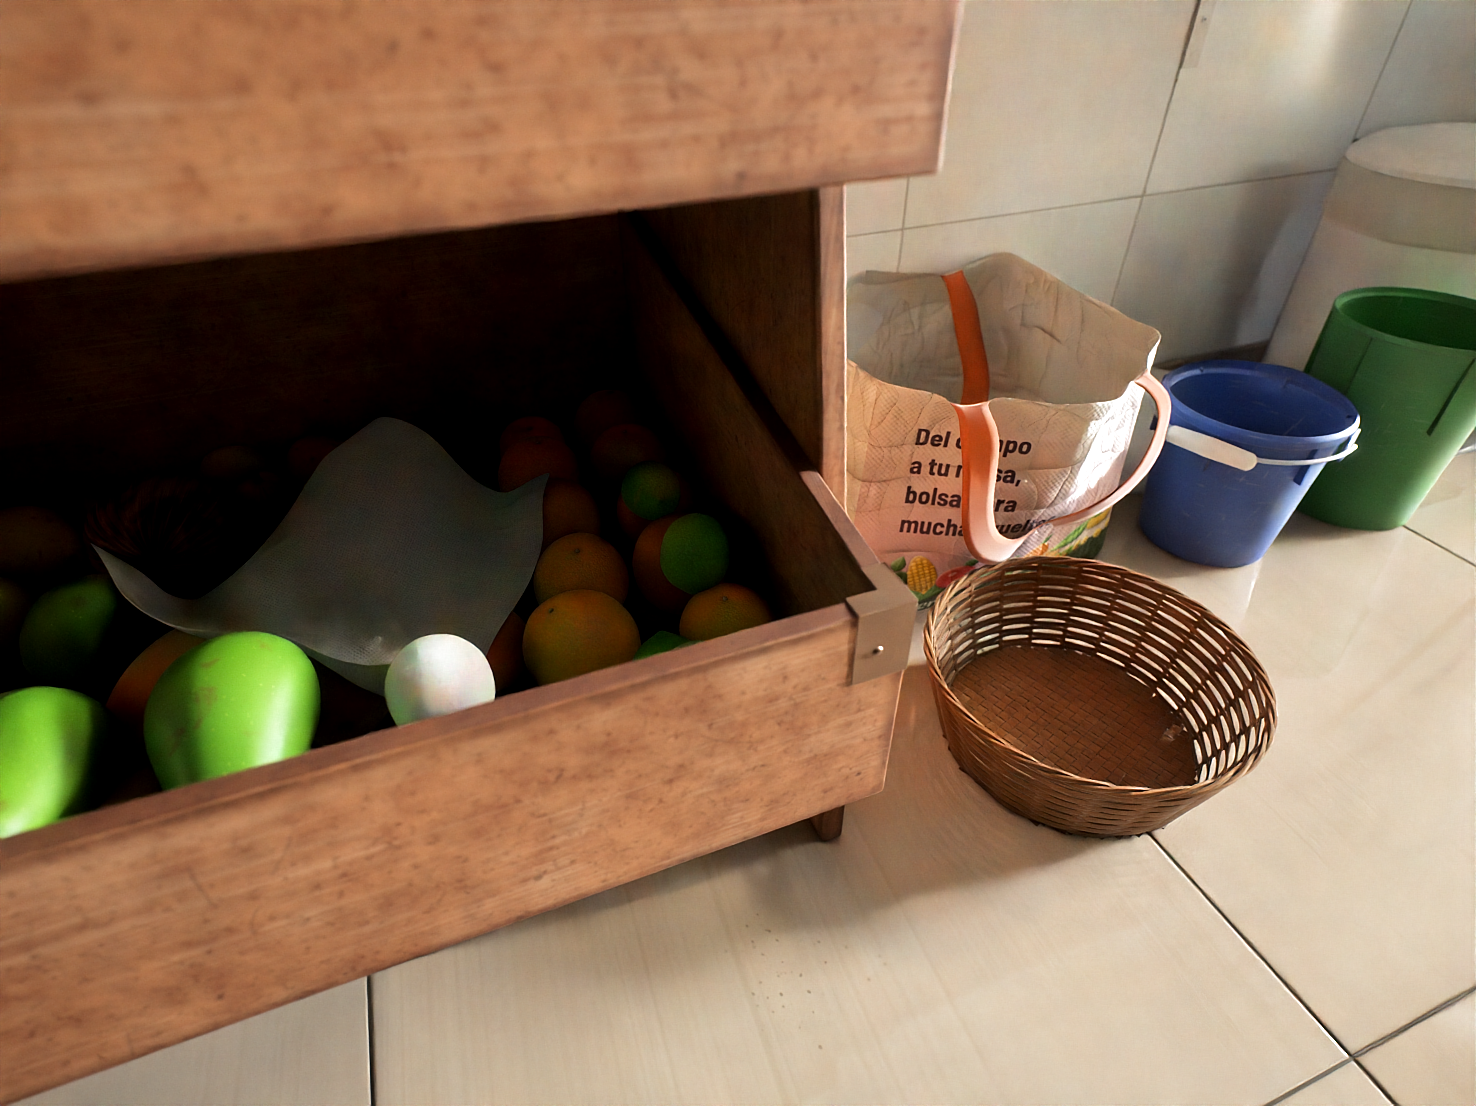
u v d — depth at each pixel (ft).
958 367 3.480
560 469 2.313
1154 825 2.141
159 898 1.138
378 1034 1.826
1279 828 2.215
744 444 1.883
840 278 1.471
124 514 1.919
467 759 1.204
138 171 0.756
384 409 2.569
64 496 2.373
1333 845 2.174
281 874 1.199
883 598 1.381
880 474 2.457
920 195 3.047
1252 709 2.215
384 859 1.261
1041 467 2.419
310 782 1.119
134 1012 1.251
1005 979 1.907
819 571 1.635
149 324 2.206
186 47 0.719
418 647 1.496
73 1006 1.196
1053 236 3.376
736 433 1.918
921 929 2.002
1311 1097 1.713
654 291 2.300
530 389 2.709
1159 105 3.205
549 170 0.882
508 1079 1.752
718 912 2.042
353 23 0.752
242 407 2.412
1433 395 2.885
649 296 2.363
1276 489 2.828
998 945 1.970
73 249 0.771
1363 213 3.324
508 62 0.813
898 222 3.076
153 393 2.305
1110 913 2.031
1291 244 3.913
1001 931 1.997
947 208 3.120
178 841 1.093
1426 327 3.244
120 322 2.179
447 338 2.515
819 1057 1.780
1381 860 2.138
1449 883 2.086
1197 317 3.963
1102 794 1.964
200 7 0.708
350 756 1.133
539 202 0.897
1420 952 1.949
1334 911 2.030
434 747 1.167
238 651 1.431
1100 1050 1.786
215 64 0.733
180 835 1.089
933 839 2.198
